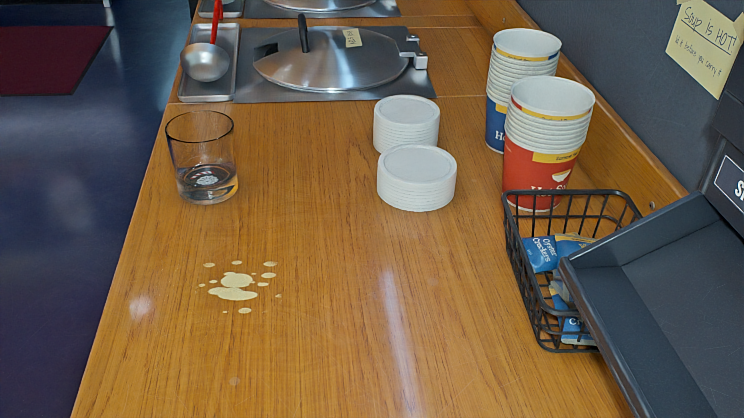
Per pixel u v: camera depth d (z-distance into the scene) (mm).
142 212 795
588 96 771
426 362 614
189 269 713
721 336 444
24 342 1807
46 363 1749
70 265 2073
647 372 437
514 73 851
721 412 410
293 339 634
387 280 707
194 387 584
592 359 623
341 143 945
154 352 616
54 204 2338
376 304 676
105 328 639
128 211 2316
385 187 815
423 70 1158
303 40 1109
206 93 1059
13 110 2908
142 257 727
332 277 708
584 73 925
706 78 646
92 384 584
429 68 1171
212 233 765
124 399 571
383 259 735
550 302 685
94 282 2012
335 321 655
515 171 795
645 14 759
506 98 874
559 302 653
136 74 3250
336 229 778
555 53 847
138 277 700
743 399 409
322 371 602
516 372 607
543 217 751
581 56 932
